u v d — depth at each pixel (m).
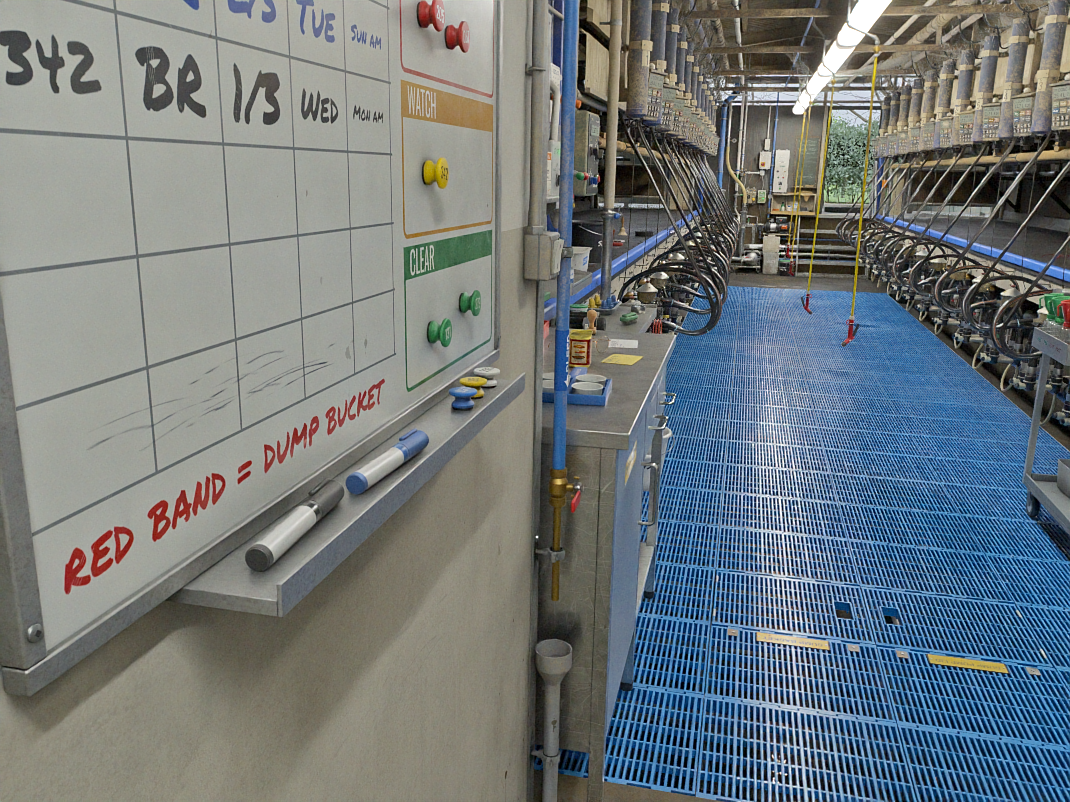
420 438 0.876
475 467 1.318
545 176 1.606
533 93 1.444
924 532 3.626
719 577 3.231
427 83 0.976
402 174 0.925
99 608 0.522
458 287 1.136
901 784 2.116
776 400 5.717
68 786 0.525
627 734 2.282
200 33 0.575
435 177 0.976
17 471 0.448
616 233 8.172
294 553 0.650
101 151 0.495
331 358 0.795
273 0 0.657
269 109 0.663
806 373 6.521
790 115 13.011
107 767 0.558
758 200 13.332
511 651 1.643
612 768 2.151
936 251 8.573
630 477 2.031
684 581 3.147
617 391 2.067
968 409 5.614
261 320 0.674
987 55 6.555
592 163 3.987
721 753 2.213
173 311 0.569
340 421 0.824
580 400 1.939
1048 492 3.672
